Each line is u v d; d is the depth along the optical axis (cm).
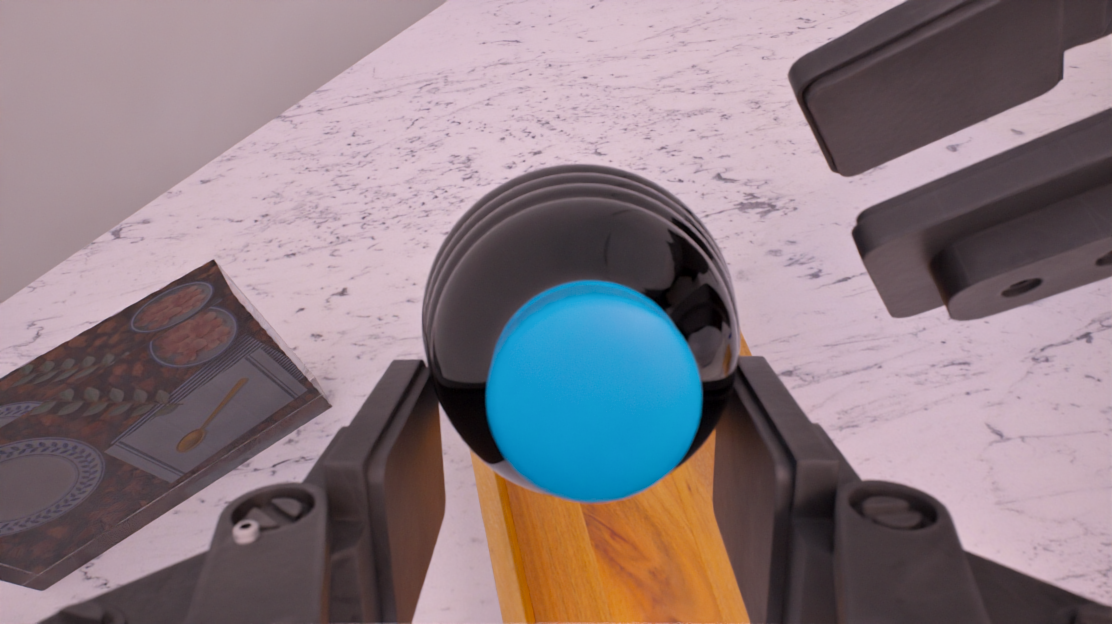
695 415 7.9
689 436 8.0
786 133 50.9
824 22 56.5
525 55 57.8
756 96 53.1
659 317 7.8
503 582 32.0
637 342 7.8
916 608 6.6
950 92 12.1
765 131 51.2
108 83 61.8
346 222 50.5
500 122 54.1
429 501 11.9
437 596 37.0
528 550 36.7
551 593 35.5
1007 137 48.9
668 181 49.7
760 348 42.5
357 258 48.7
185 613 7.5
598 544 36.5
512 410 7.9
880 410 39.9
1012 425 38.8
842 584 7.0
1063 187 9.5
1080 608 7.0
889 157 13.5
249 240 50.4
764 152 50.2
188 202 52.8
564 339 7.7
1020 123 49.5
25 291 49.9
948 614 6.5
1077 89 50.6
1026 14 10.8
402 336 45.2
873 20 11.4
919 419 39.4
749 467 10.3
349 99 57.0
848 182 48.2
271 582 7.1
